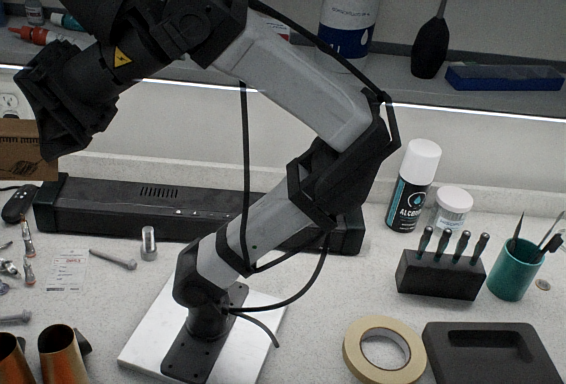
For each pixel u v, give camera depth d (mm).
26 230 911
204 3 501
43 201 952
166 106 1059
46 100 561
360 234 997
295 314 908
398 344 884
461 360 866
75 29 842
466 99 829
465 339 899
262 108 1064
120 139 1106
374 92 652
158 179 1123
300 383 809
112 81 557
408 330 884
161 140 1108
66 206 960
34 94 558
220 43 523
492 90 849
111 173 1113
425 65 834
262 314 881
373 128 579
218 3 507
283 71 556
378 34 971
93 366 792
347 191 629
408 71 872
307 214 658
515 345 901
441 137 1108
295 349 854
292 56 556
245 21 521
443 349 849
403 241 1082
